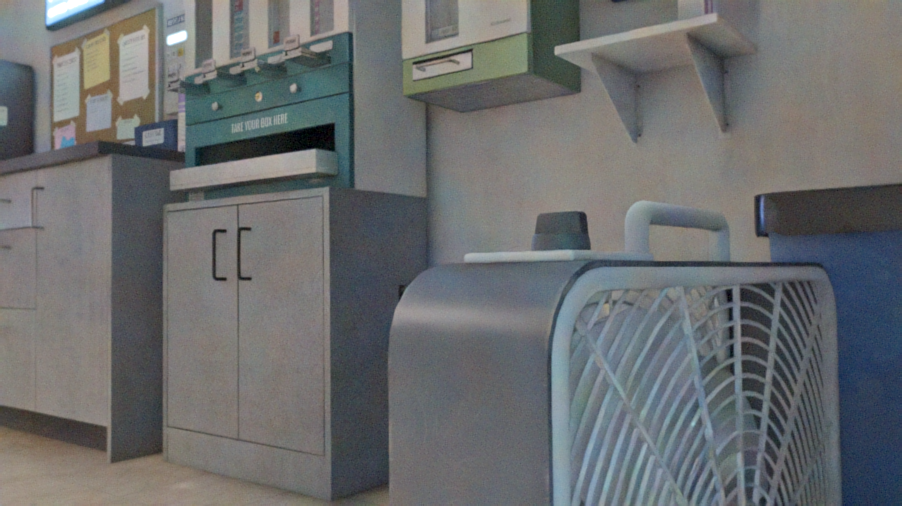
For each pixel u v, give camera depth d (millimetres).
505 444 386
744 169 1619
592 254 436
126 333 2208
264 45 2057
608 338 554
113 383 2172
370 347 1896
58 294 2356
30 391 2451
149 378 2262
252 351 1952
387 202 1963
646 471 450
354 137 1878
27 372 2466
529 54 1662
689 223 592
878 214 867
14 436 2548
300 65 1969
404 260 2010
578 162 1854
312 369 1819
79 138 3250
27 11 3599
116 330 2184
